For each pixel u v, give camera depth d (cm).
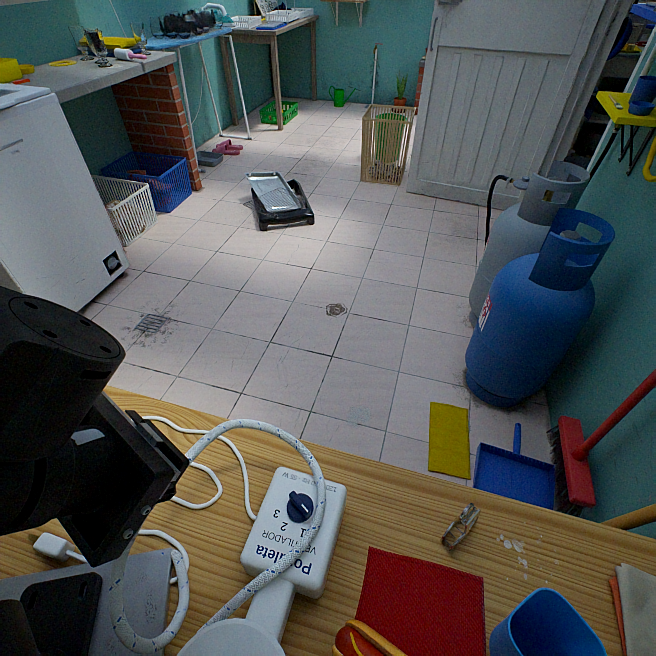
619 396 105.6
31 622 37.9
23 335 16.1
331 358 170.1
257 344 176.1
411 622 39.5
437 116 246.6
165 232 245.7
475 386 154.2
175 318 188.5
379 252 229.7
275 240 239.1
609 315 120.2
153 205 246.2
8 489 19.2
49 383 17.3
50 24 207.6
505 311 122.5
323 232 245.9
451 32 215.1
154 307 194.3
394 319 188.1
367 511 47.3
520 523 46.3
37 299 20.2
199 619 39.7
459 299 198.9
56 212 164.4
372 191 287.6
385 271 216.2
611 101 122.2
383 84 432.6
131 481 26.3
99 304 195.9
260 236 242.4
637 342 102.6
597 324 126.6
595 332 126.8
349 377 162.6
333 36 415.7
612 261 125.6
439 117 246.5
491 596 41.1
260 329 183.1
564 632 33.9
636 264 111.1
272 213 263.5
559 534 45.5
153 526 46.1
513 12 199.6
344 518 46.7
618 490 97.3
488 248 158.1
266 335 180.2
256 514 47.0
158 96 246.1
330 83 447.5
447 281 209.7
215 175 307.7
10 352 15.6
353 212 264.6
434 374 163.8
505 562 43.4
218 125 362.6
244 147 351.3
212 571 42.7
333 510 42.4
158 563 42.4
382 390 157.8
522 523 46.3
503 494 127.3
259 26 331.5
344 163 325.2
